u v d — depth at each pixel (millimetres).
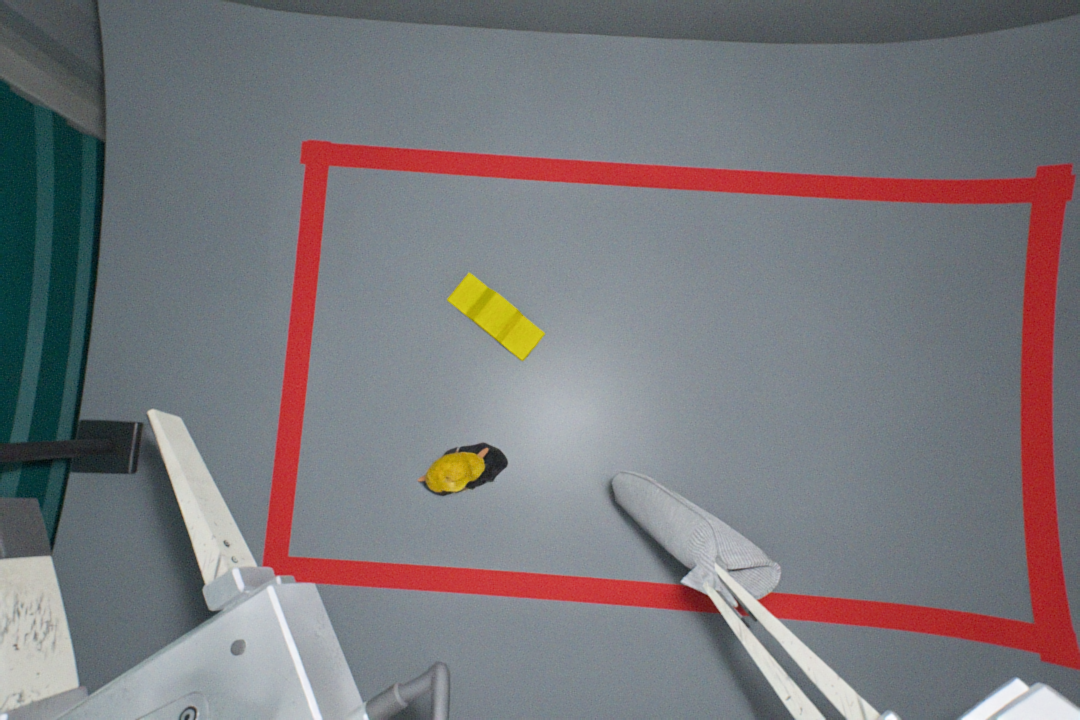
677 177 734
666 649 694
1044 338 716
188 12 752
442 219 733
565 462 710
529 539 704
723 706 689
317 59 748
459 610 699
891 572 698
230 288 728
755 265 725
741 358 717
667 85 742
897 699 688
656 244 728
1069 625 694
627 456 710
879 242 726
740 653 693
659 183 733
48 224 1159
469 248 730
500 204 733
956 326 718
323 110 743
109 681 697
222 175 738
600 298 724
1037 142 732
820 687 275
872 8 942
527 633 696
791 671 691
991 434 709
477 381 718
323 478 711
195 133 742
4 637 281
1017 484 704
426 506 708
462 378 718
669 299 723
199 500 288
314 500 709
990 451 707
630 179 734
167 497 711
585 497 707
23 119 1149
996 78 738
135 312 727
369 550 705
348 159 739
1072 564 698
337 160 739
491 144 739
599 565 701
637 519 445
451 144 739
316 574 703
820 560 700
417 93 744
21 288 1127
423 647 696
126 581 705
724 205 731
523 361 719
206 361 722
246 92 746
